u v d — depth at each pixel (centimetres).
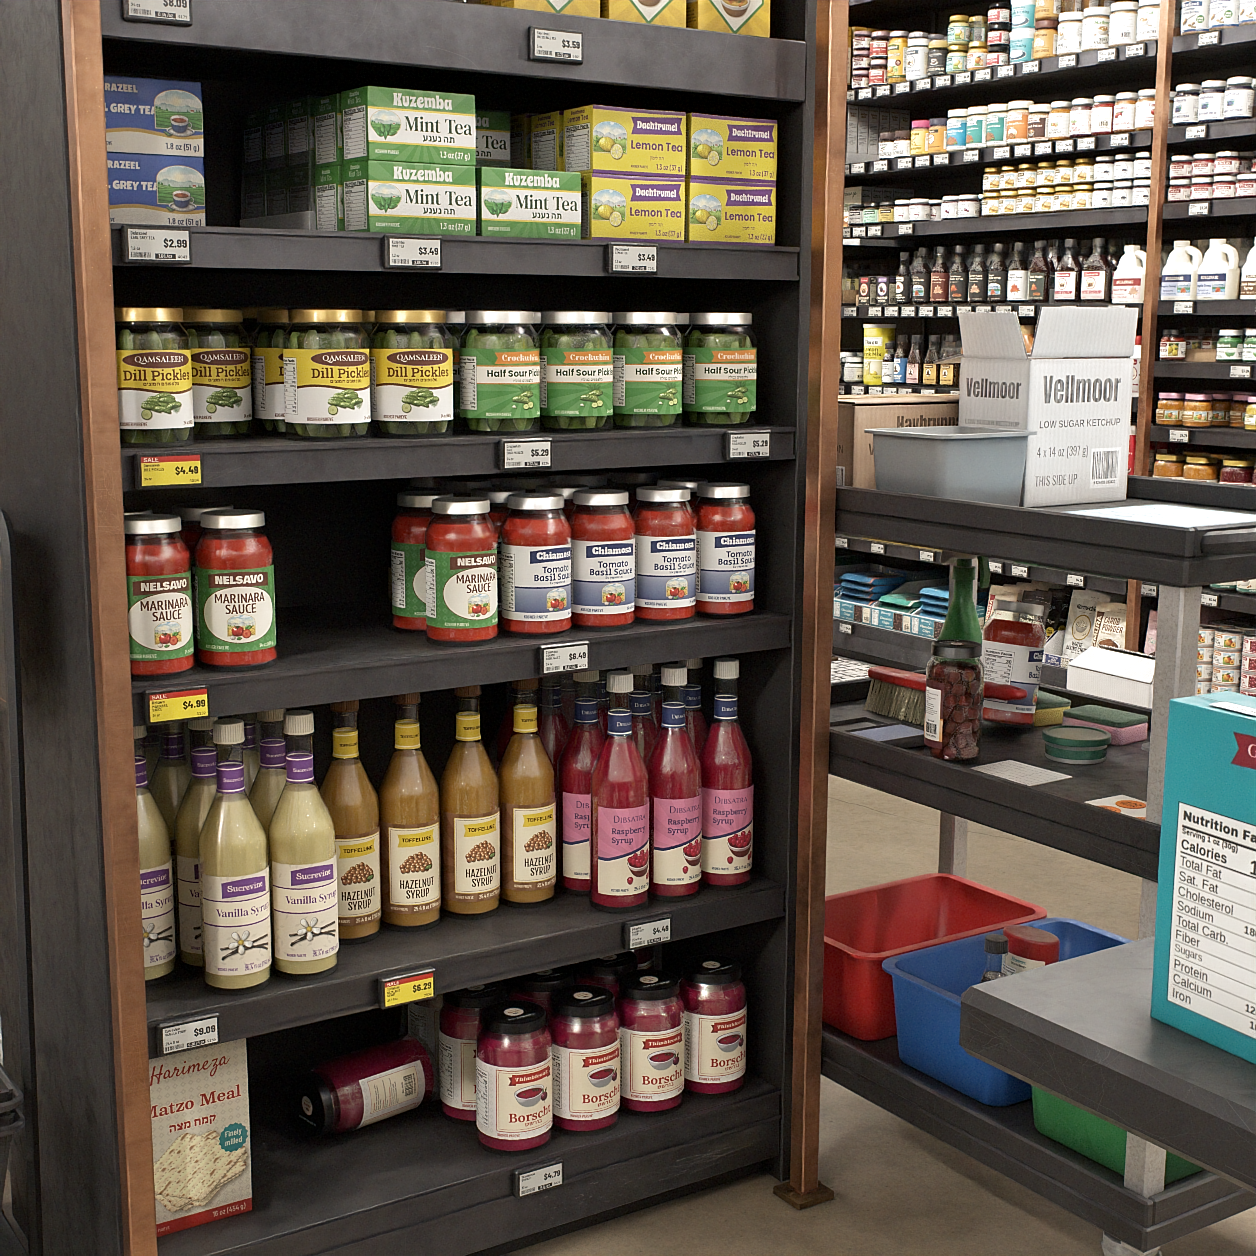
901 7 591.0
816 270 212.1
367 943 208.3
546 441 199.3
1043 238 570.0
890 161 566.6
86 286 163.5
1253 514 214.9
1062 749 218.2
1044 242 519.8
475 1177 210.8
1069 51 503.6
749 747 228.6
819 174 210.0
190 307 198.3
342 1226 201.4
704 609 221.9
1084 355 222.6
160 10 168.3
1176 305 476.4
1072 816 189.8
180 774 203.4
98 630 169.8
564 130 204.8
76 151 161.5
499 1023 214.1
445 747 247.3
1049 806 192.5
